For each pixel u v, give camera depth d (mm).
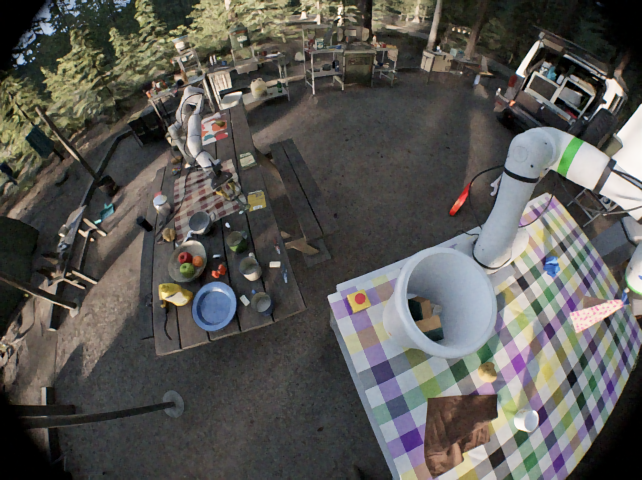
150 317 1079
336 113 3173
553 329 649
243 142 1511
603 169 287
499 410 515
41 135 1210
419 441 501
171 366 1272
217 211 1139
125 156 2912
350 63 3504
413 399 587
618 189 261
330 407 1176
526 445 410
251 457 961
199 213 1031
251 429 1075
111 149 3034
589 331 600
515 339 657
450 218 2008
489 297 473
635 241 1034
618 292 671
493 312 445
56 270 1147
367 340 713
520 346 638
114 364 1203
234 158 1403
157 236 1053
